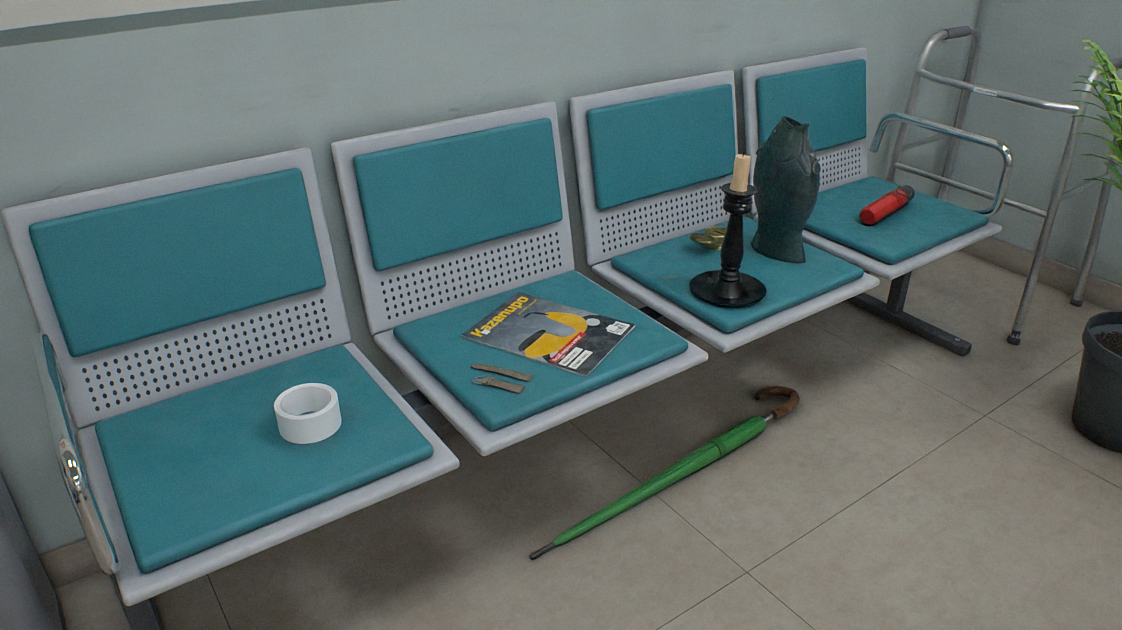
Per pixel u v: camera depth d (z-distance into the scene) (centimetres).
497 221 170.4
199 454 124.9
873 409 209.8
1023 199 271.6
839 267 183.7
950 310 256.3
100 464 126.2
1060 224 263.5
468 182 164.6
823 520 174.4
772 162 177.9
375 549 166.5
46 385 107.6
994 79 268.0
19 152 123.3
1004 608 152.7
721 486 184.0
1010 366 227.7
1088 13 237.7
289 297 150.7
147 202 131.4
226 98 138.8
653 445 196.9
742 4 201.3
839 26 226.5
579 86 182.3
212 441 127.8
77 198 127.1
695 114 195.6
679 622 150.8
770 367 227.2
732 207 161.5
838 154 233.2
